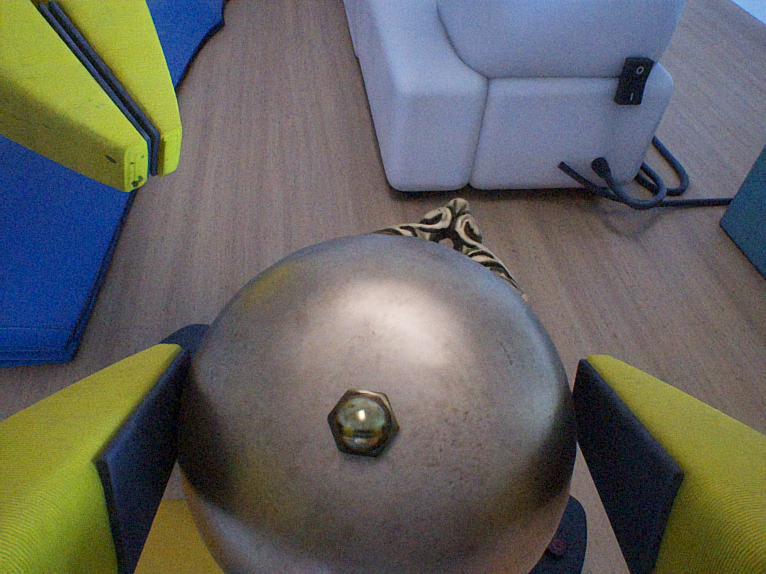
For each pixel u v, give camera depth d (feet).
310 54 1.704
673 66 1.807
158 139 0.354
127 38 0.363
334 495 0.247
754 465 0.218
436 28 1.190
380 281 0.272
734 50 1.925
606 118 1.140
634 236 1.212
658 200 1.161
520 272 1.114
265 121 1.432
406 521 0.244
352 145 1.382
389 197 1.251
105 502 0.221
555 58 1.042
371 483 0.247
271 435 0.256
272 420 0.257
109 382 0.266
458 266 0.284
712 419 0.251
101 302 0.995
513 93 1.081
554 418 0.264
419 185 1.200
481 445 0.249
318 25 1.851
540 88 1.084
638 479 0.246
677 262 1.163
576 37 1.019
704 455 0.224
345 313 0.266
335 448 0.251
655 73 1.116
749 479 0.209
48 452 0.210
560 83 1.086
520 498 0.250
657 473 0.231
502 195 1.282
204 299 1.014
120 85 0.352
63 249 1.027
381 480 0.247
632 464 0.252
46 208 1.097
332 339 0.263
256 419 0.258
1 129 0.360
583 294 1.083
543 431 0.258
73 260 1.014
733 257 1.185
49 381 0.880
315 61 1.675
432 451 0.249
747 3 2.426
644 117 1.150
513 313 0.276
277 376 0.262
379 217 1.202
